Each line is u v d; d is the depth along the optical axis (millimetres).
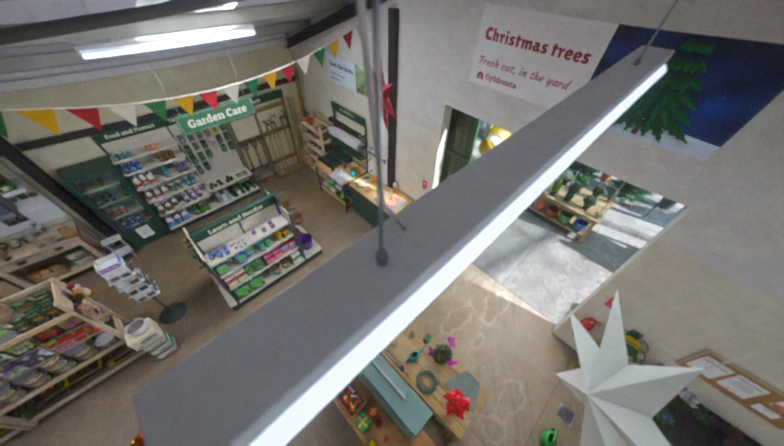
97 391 4087
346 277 386
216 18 3321
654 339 3520
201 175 6253
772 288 2532
